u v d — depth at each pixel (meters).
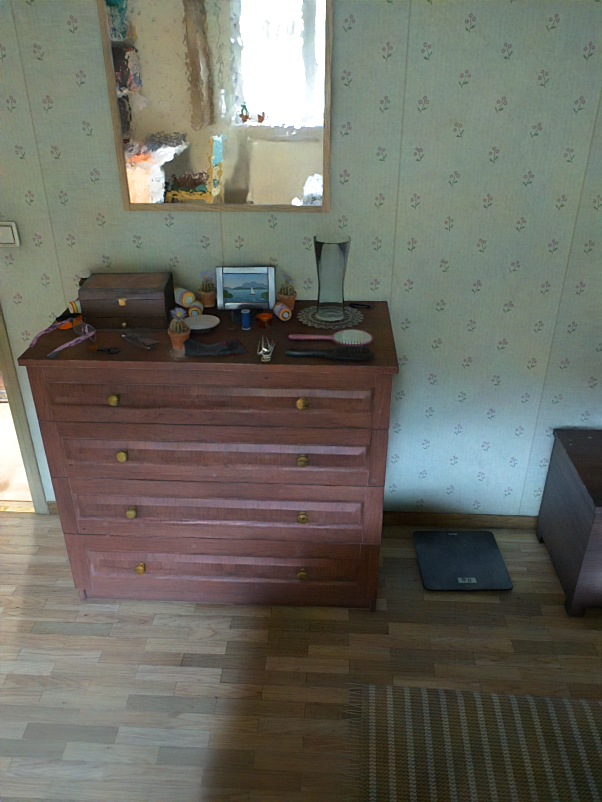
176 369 1.746
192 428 1.844
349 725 1.815
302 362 1.731
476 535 2.462
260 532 2.010
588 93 1.813
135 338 1.870
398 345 2.202
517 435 2.343
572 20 1.733
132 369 1.765
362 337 1.846
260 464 1.900
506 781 1.673
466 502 2.495
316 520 1.983
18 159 1.978
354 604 2.177
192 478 1.927
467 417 2.319
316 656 2.016
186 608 2.185
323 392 1.775
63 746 1.764
